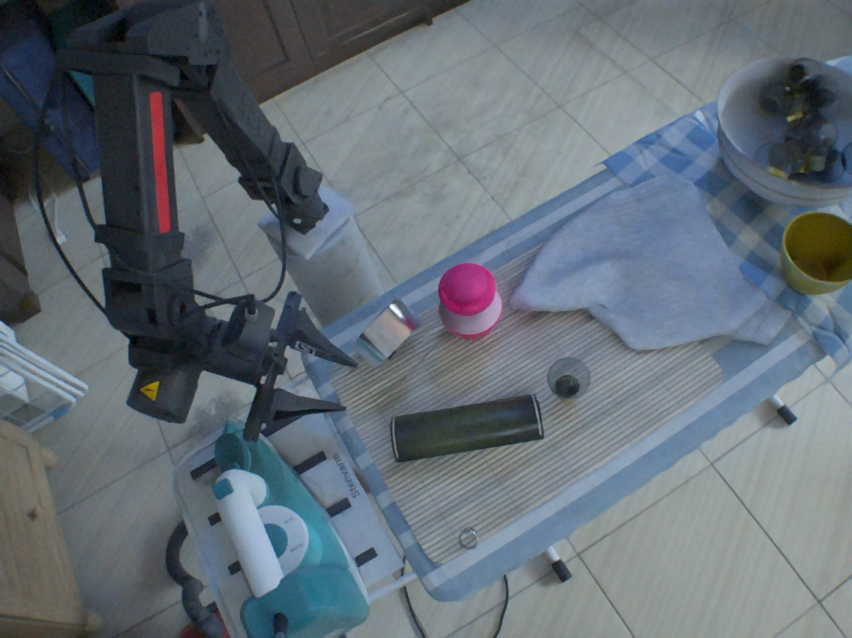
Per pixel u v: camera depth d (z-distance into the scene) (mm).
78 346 1980
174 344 608
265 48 2141
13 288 1938
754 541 1438
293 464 759
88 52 485
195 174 2253
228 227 2112
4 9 1935
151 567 1614
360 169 2144
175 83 533
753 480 1503
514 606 1455
